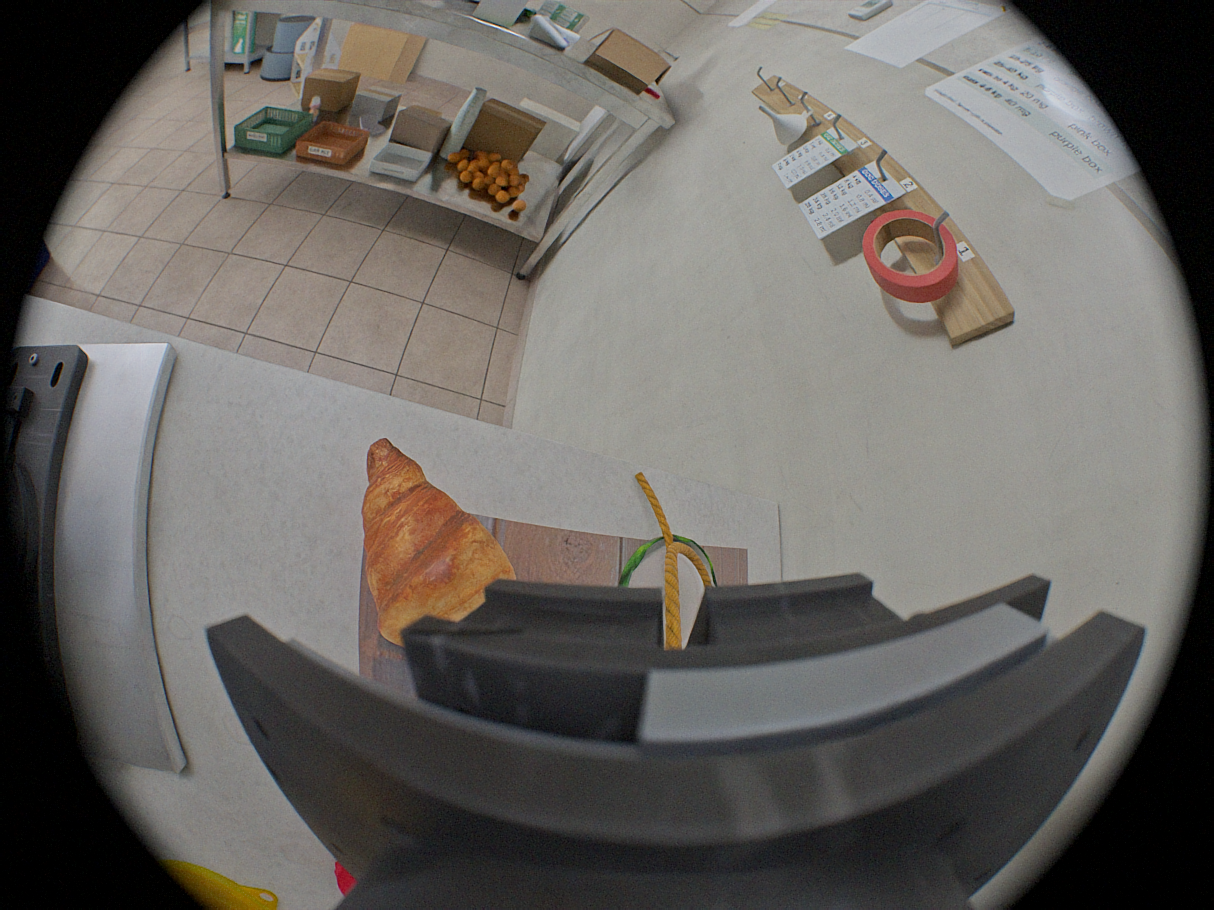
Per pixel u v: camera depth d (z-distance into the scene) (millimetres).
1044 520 113
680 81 795
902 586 215
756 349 410
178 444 77
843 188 269
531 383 1050
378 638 122
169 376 73
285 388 122
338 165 706
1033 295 121
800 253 366
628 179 879
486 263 1290
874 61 206
